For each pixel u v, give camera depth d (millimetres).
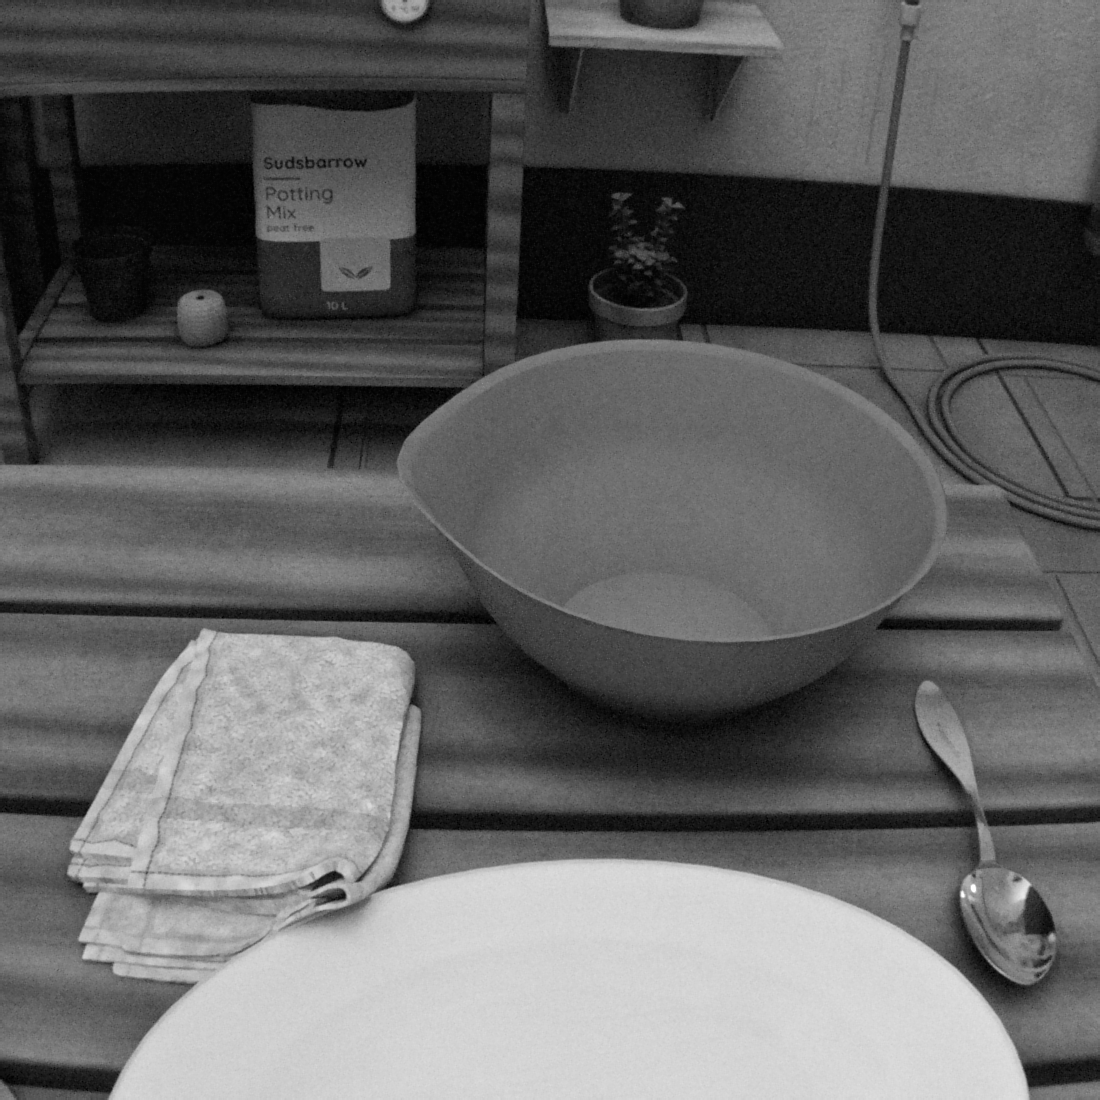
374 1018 519
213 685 649
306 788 600
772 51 1991
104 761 637
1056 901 589
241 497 812
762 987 535
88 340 2090
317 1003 514
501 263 1893
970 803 619
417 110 2303
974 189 2402
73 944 551
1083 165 2368
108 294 2084
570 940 547
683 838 616
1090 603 1938
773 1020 528
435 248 2368
